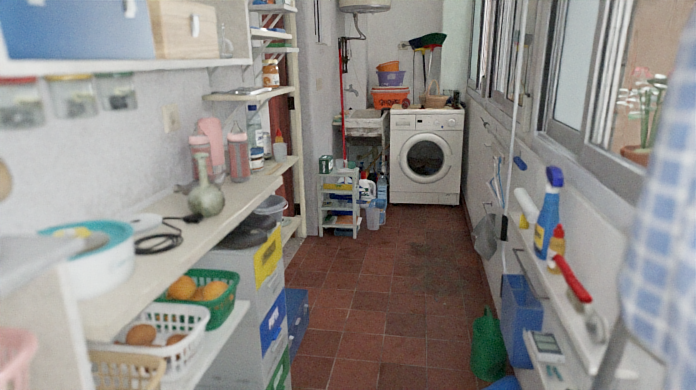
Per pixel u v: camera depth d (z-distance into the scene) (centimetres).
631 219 86.3
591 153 109.3
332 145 380.5
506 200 175.2
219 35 141.5
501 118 228.5
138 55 90.3
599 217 98.8
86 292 75.8
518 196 147.1
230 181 147.7
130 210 118.0
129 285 81.1
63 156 96.1
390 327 220.2
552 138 151.3
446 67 416.0
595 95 110.0
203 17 116.2
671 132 54.4
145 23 92.3
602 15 106.1
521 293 160.7
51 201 93.4
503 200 200.6
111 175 110.6
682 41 56.0
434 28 429.2
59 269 64.1
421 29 431.4
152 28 99.3
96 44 79.0
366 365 193.9
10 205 84.5
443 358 197.4
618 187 94.1
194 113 149.2
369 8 362.4
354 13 377.7
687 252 49.0
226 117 173.3
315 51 311.8
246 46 141.0
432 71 440.9
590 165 109.6
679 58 55.5
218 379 148.2
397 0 427.5
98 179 106.3
